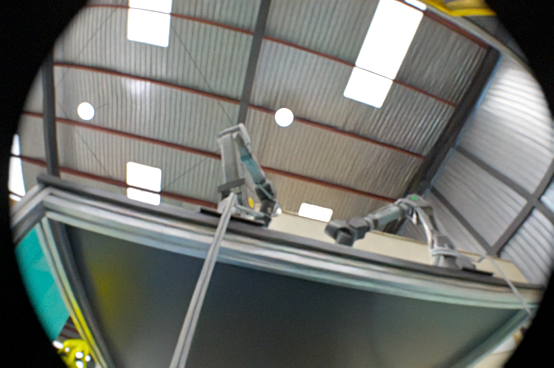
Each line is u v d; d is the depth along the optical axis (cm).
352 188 691.2
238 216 50.6
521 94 381.9
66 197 41.0
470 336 73.4
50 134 552.1
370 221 92.3
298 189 688.3
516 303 58.1
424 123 587.1
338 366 80.2
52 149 573.8
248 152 84.4
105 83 534.9
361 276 48.0
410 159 646.3
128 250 50.1
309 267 46.5
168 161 639.3
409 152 613.0
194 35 480.5
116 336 71.3
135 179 659.2
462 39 464.4
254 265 46.1
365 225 90.2
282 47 496.3
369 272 49.2
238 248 44.2
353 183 687.3
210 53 502.8
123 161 634.1
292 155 644.7
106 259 51.8
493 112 449.7
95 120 582.3
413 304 60.9
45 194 39.2
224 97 559.7
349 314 62.5
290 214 291.8
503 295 55.3
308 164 657.3
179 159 638.0
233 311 61.4
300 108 572.7
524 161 368.0
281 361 77.3
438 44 476.1
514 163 388.5
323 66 516.4
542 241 305.9
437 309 62.8
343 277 49.6
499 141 426.6
